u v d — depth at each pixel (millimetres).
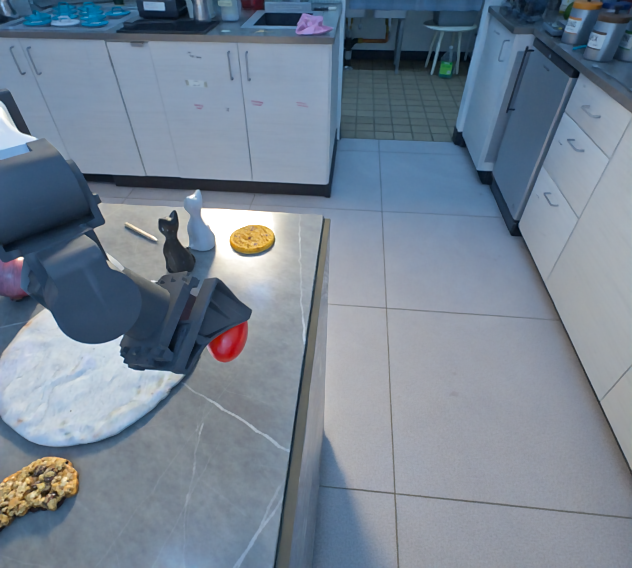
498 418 1492
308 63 2077
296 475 470
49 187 310
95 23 2154
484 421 1483
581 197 1618
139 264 737
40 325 617
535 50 2097
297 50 2042
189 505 442
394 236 2306
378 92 4053
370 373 1636
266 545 414
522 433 1449
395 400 1547
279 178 2535
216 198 2611
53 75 2247
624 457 1379
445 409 1519
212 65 2130
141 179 2680
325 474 1348
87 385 543
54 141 2519
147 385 545
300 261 742
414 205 2541
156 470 469
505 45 2283
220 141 2410
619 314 1353
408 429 1462
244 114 2287
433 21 4326
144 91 2264
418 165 2926
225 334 458
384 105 3793
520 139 2212
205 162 2512
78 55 2163
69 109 2370
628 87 1400
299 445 496
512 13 2375
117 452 485
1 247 309
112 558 406
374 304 1917
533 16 2310
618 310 1359
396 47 4608
